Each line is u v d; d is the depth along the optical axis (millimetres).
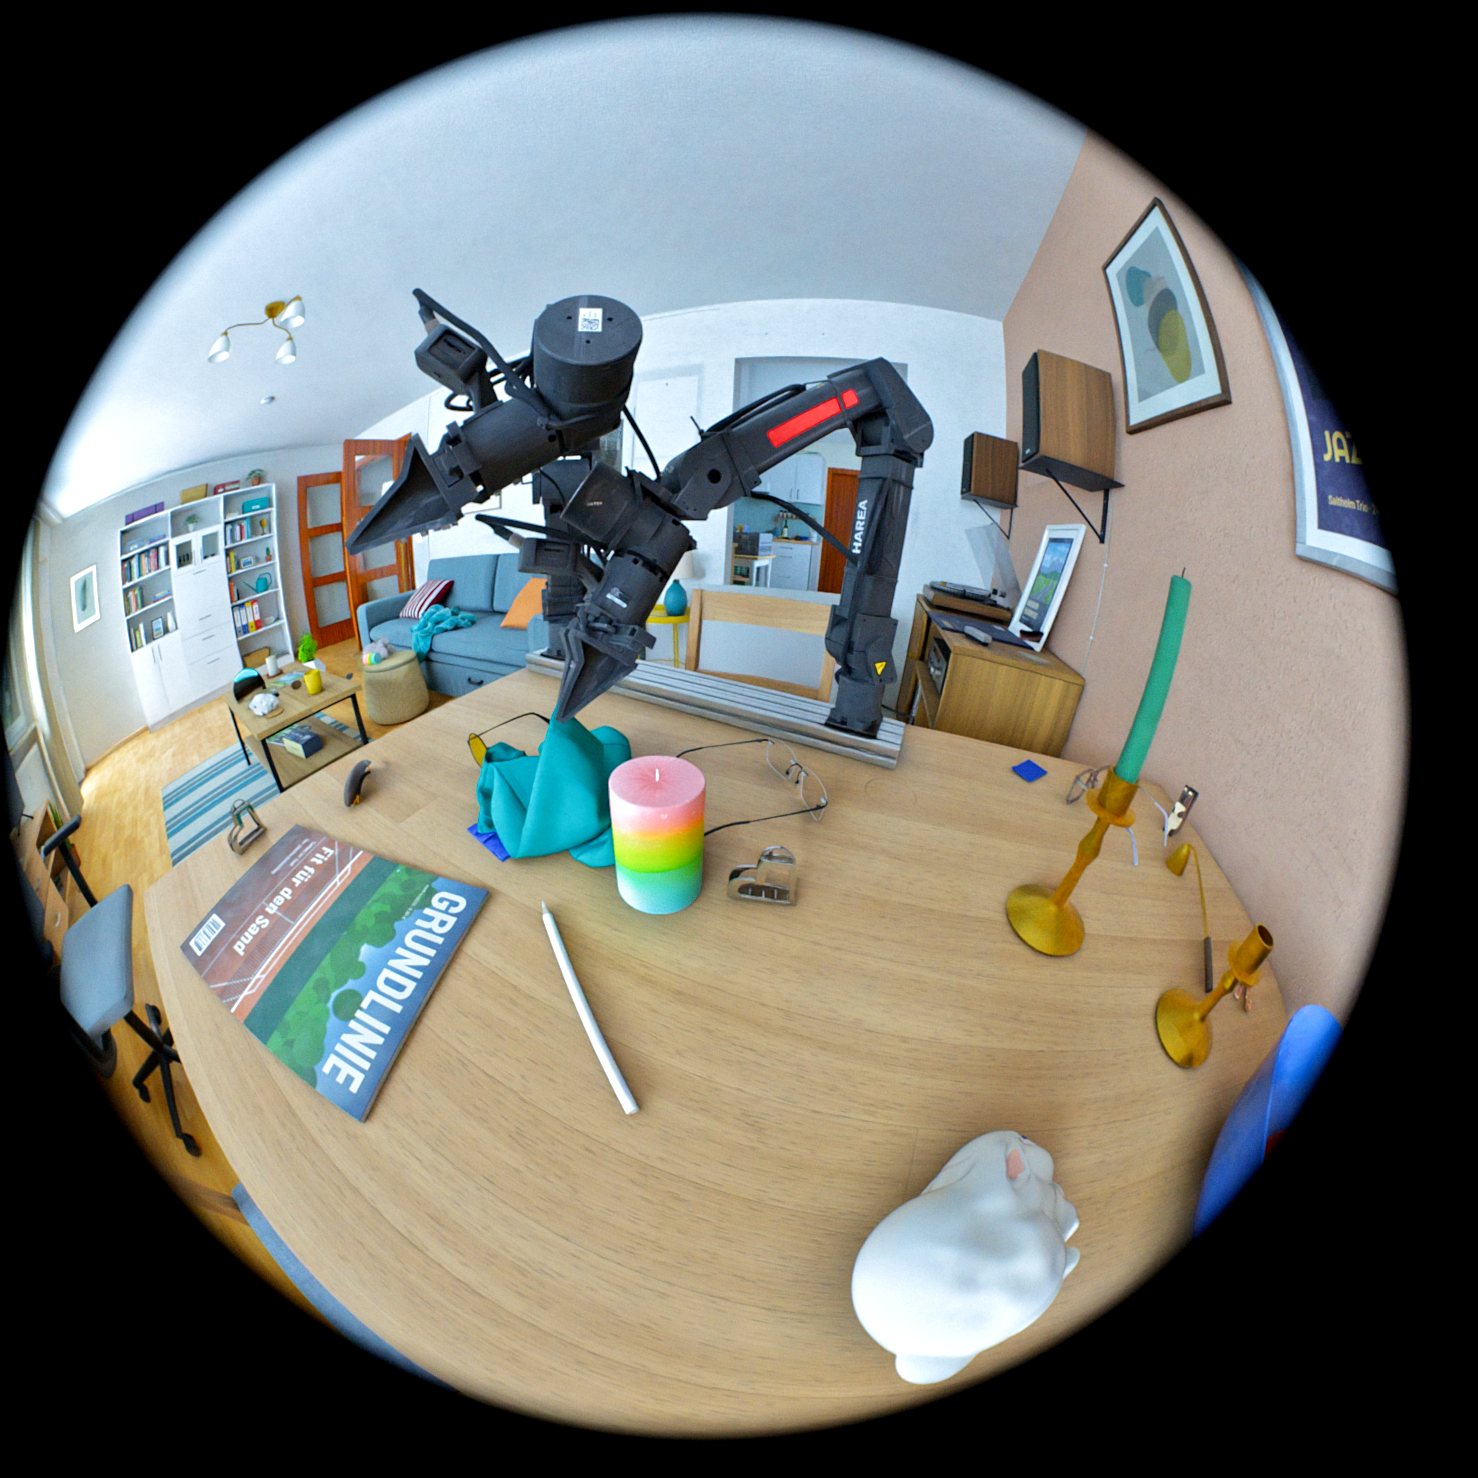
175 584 1659
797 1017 232
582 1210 114
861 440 415
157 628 1595
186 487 1506
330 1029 161
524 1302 53
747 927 300
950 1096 167
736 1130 165
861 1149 148
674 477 341
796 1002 242
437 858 333
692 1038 218
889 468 395
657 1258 93
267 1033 132
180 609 1788
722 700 608
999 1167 86
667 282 1493
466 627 2420
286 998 164
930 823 415
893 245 923
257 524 2551
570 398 203
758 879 311
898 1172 130
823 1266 85
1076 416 599
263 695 1169
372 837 341
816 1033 220
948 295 1184
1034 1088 154
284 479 2678
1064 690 876
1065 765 533
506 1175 123
